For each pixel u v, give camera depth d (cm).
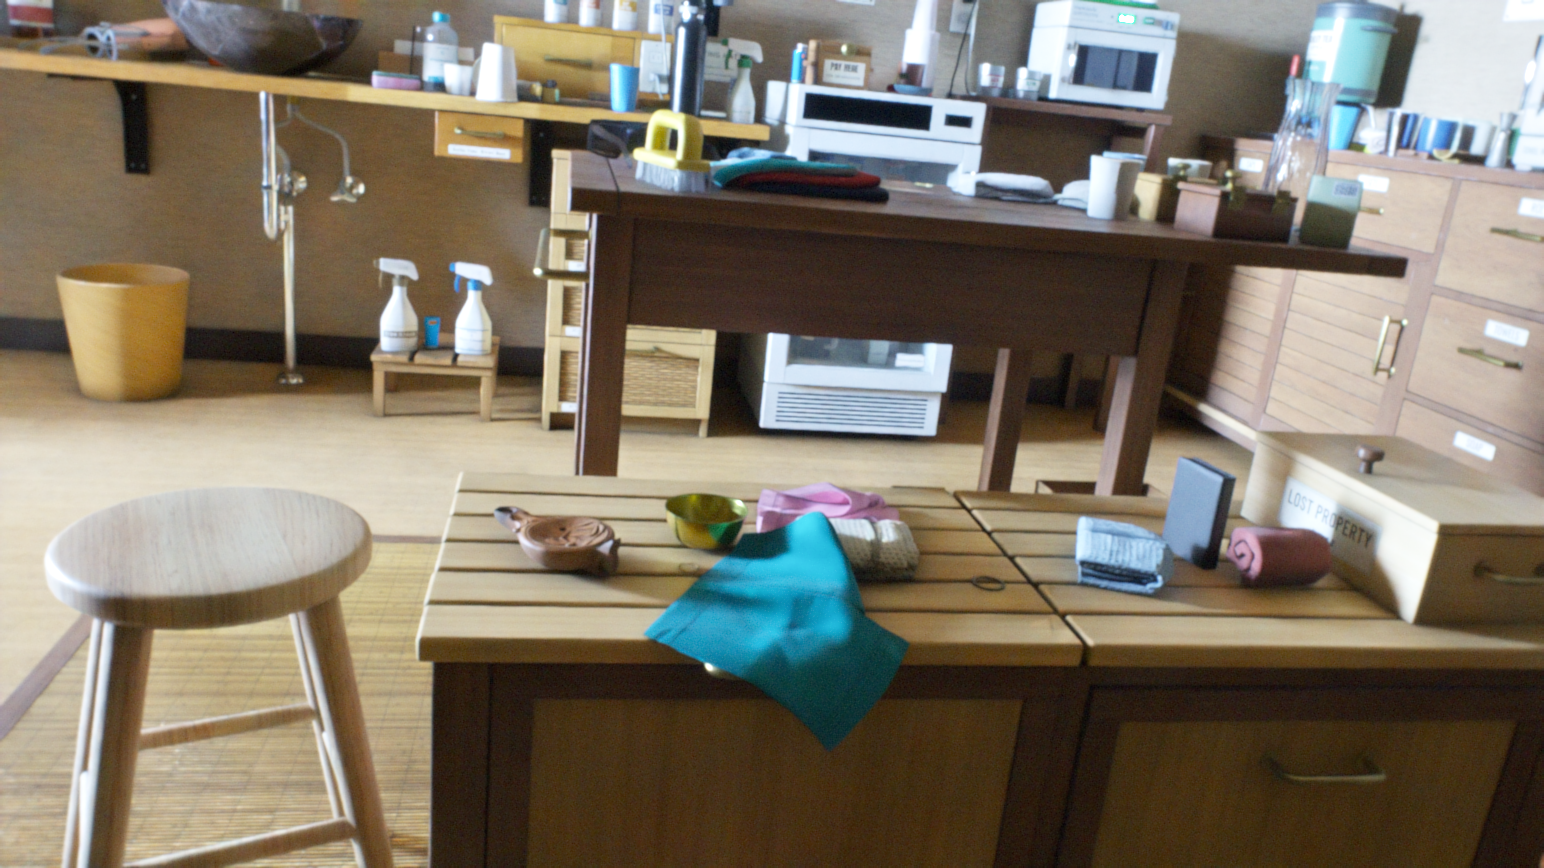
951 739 99.3
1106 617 103.6
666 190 130.8
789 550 105.3
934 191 169.4
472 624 90.3
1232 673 102.4
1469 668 106.0
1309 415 284.7
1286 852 109.6
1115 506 133.5
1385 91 324.8
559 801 94.5
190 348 306.0
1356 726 106.5
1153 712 101.8
